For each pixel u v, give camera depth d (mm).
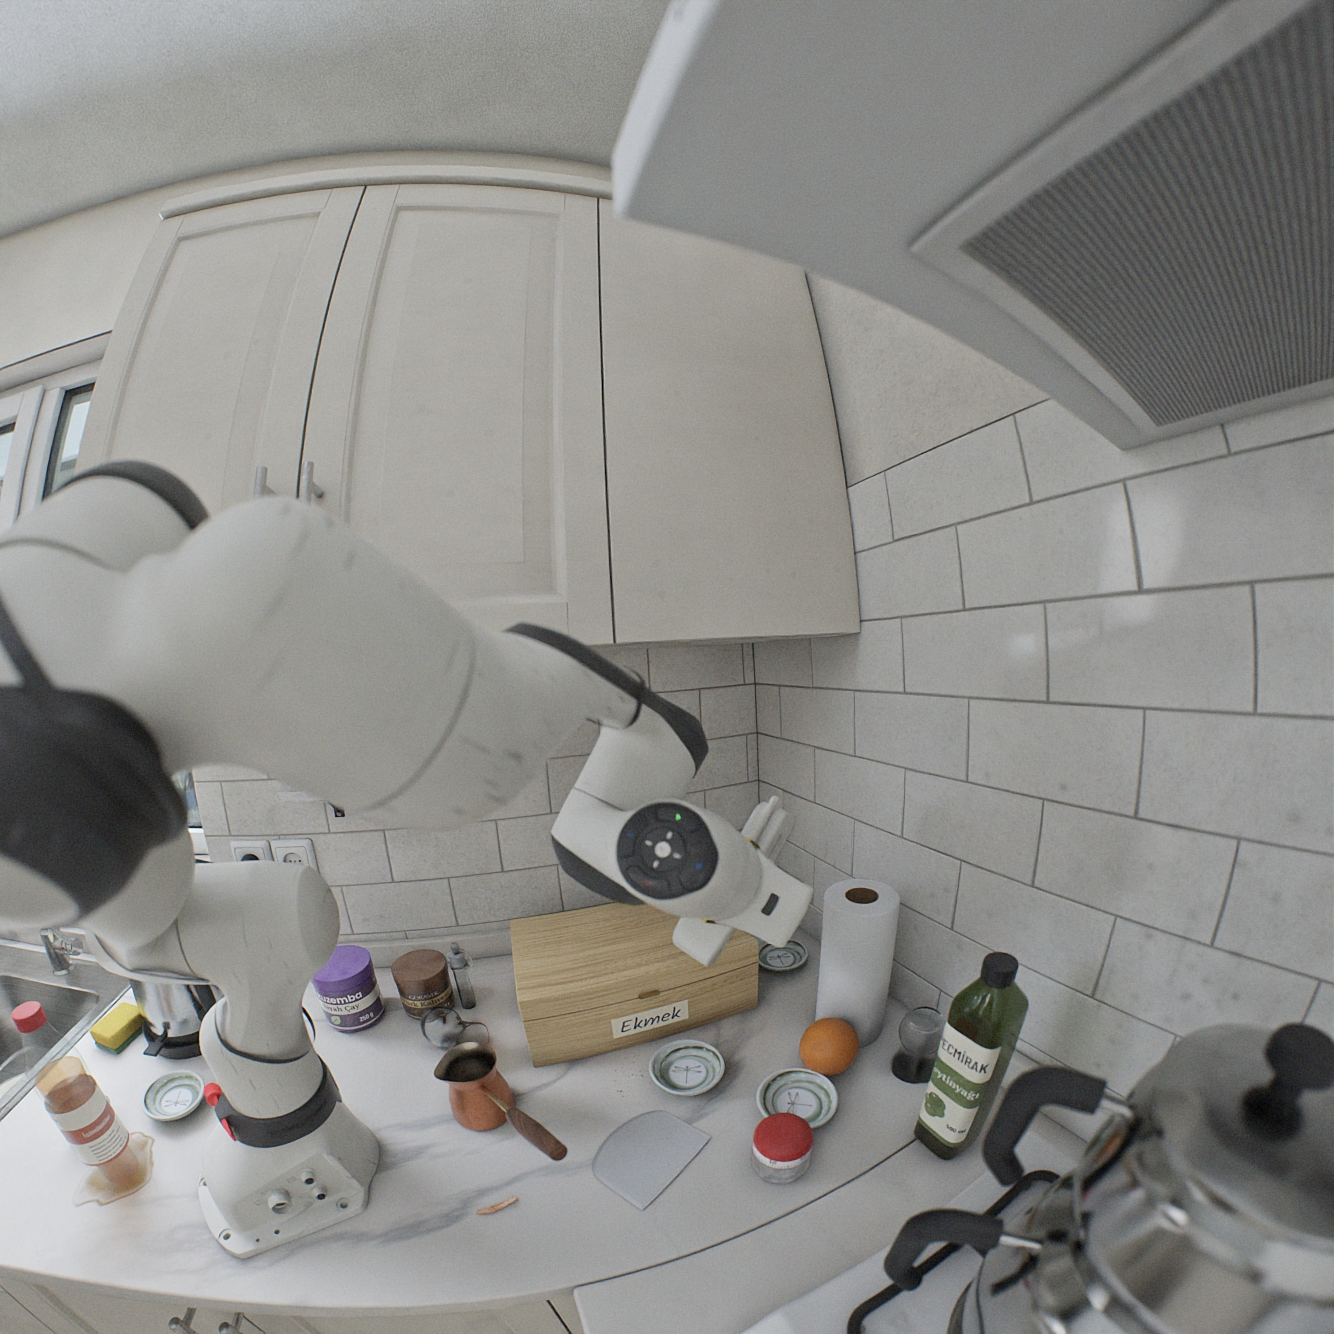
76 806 66
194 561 103
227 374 360
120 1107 205
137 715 92
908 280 148
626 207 119
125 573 106
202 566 103
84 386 513
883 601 594
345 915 674
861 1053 460
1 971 266
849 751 677
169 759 109
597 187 492
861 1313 113
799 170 100
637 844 303
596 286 507
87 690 76
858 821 660
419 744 162
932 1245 155
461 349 455
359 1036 491
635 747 386
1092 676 330
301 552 123
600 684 290
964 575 466
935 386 457
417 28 350
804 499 604
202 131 365
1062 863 349
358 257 402
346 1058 441
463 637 189
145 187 407
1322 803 124
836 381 619
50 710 62
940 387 451
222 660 106
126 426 315
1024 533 387
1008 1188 179
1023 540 389
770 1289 176
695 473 550
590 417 506
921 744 542
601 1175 316
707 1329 144
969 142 74
